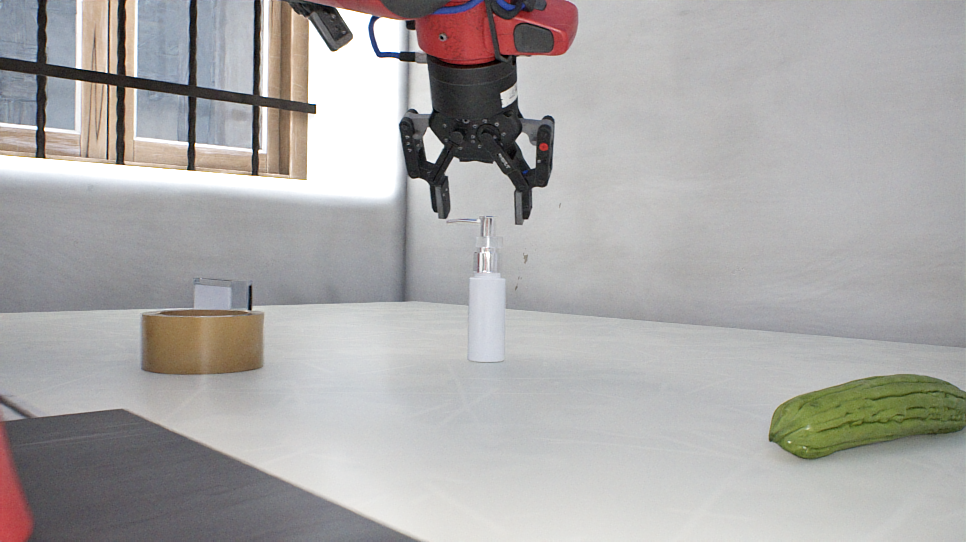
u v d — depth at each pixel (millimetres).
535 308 1709
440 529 305
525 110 1736
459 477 378
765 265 1304
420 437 460
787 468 405
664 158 1457
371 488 358
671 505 340
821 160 1234
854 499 354
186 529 223
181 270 1713
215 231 1758
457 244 1913
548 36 624
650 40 1483
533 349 915
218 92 2139
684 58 1426
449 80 660
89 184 1591
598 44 1579
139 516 233
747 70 1331
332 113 2256
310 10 713
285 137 2352
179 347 680
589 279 1593
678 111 1435
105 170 1609
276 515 236
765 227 1304
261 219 1825
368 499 341
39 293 1541
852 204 1197
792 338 1103
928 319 1116
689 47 1418
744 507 339
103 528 223
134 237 1650
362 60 2138
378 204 2022
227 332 692
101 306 1613
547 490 359
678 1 1436
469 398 590
